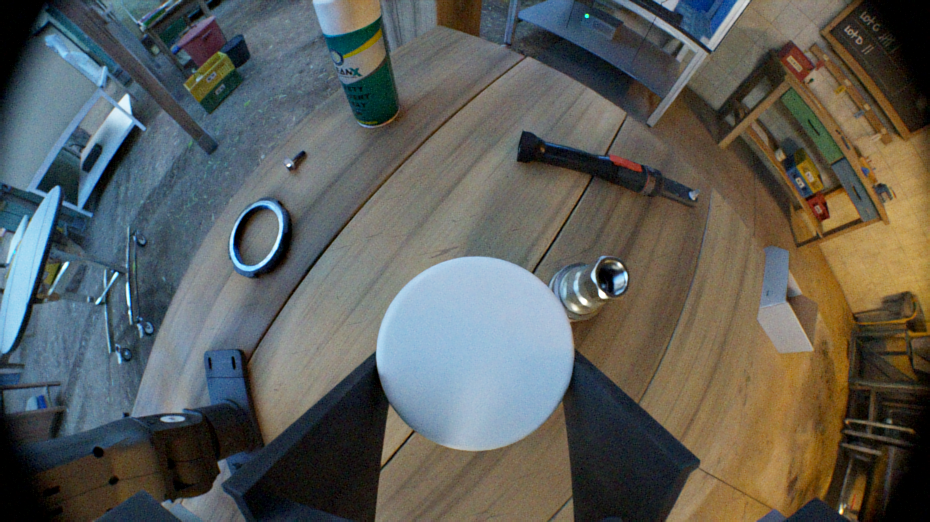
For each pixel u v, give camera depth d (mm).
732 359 251
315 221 287
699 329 263
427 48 374
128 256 872
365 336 257
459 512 209
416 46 376
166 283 1026
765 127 1169
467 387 76
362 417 65
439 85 346
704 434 224
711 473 812
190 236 1109
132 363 852
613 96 1423
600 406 57
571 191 304
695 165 1318
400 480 218
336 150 313
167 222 1130
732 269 286
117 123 1239
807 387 890
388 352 78
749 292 277
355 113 300
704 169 1318
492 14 1665
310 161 309
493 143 318
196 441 118
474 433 72
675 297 274
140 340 907
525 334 80
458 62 363
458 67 359
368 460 64
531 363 78
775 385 928
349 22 172
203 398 221
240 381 225
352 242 281
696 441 222
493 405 74
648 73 1218
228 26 1959
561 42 1574
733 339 259
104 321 891
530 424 73
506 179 305
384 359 77
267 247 278
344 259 276
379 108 292
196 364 233
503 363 78
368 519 53
